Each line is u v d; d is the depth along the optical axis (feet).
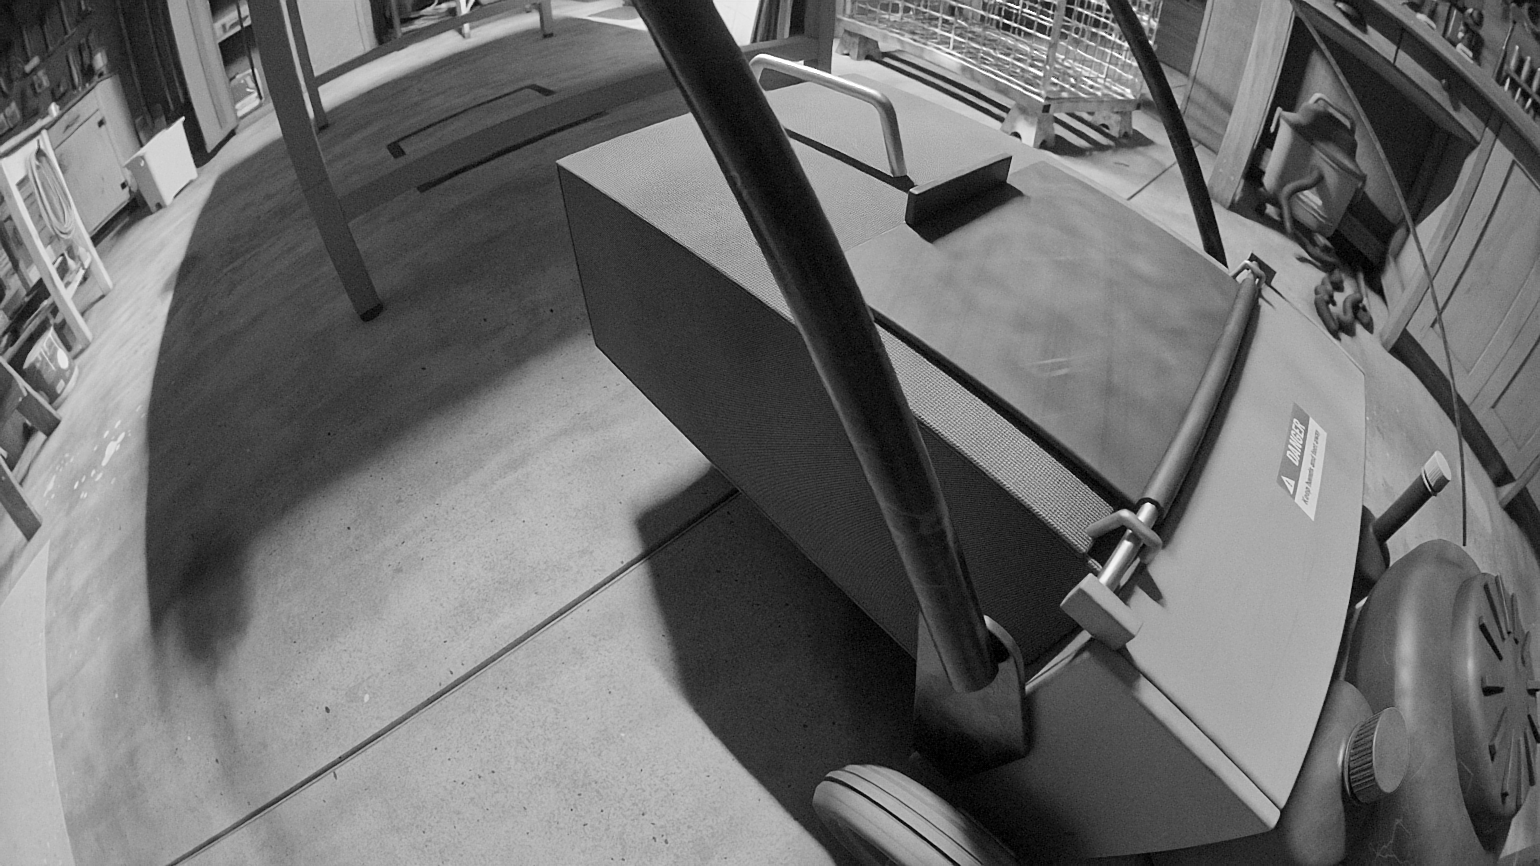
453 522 1.948
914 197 1.034
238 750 1.272
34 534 1.553
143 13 3.458
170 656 1.420
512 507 1.995
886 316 0.911
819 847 1.327
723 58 0.465
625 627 1.740
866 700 1.602
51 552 1.525
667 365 1.438
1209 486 0.714
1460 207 1.498
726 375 1.214
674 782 1.447
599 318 1.662
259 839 1.078
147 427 2.203
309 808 1.218
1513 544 1.415
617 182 1.230
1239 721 0.488
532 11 8.051
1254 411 0.812
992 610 0.898
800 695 1.616
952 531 0.624
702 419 1.444
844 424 0.596
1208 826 0.486
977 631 0.654
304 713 1.432
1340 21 1.734
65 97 2.871
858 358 0.550
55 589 1.390
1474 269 1.579
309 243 3.264
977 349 0.864
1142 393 0.810
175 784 1.075
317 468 2.072
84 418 2.255
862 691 1.619
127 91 4.240
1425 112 1.808
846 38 5.168
